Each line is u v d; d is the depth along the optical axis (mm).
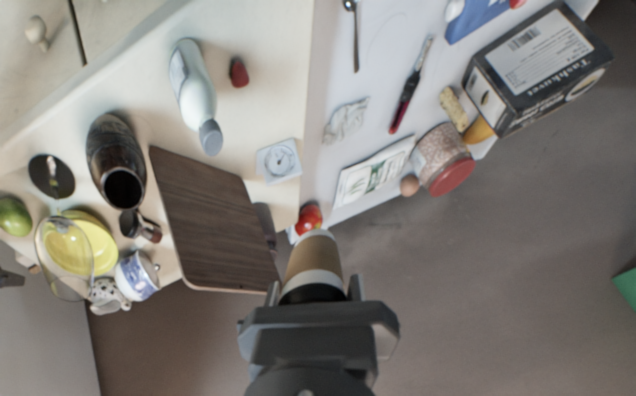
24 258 652
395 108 531
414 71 467
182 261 364
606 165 677
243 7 308
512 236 717
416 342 751
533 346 670
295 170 463
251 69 362
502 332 694
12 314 742
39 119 355
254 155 472
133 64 328
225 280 391
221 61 346
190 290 1006
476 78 483
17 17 418
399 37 428
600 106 699
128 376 1036
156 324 1031
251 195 548
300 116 432
